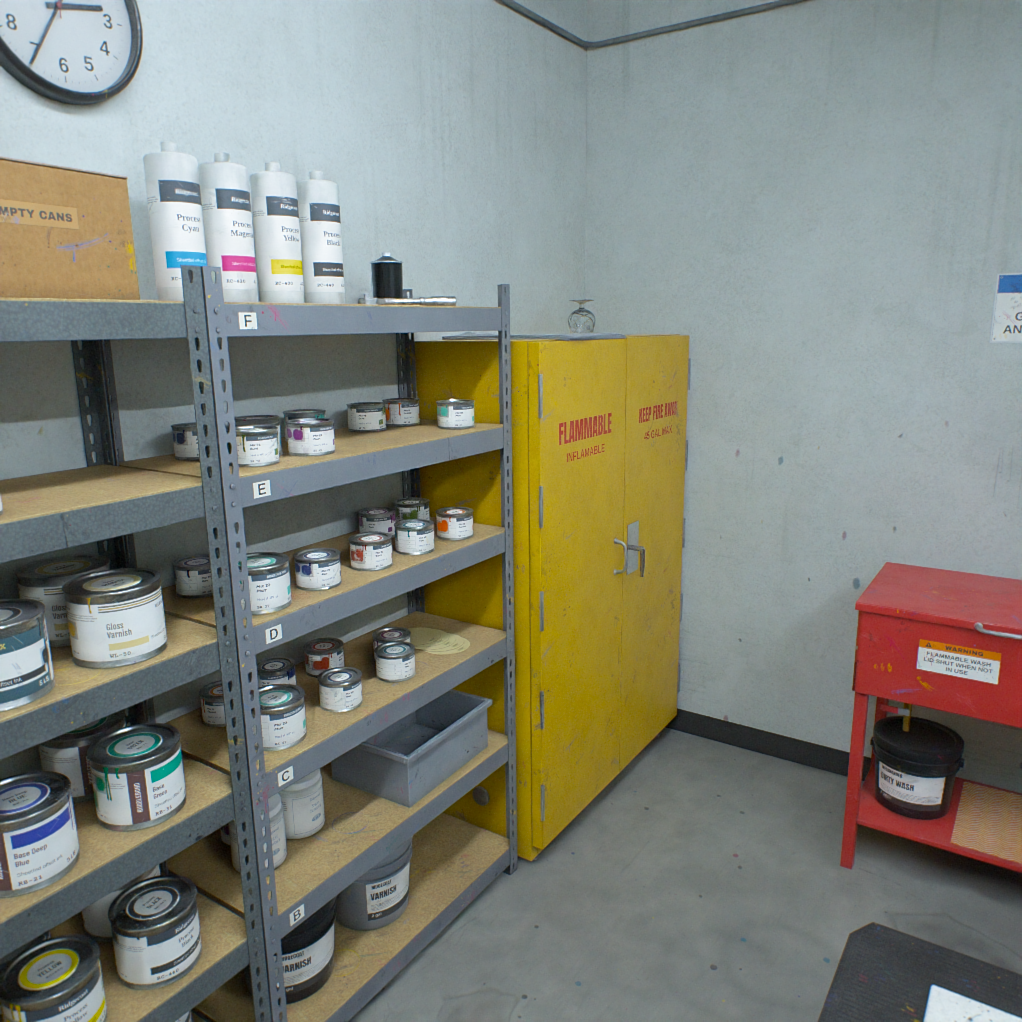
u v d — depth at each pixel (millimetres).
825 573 3019
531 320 3033
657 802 2970
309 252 1925
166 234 1603
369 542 1953
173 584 1900
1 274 1204
